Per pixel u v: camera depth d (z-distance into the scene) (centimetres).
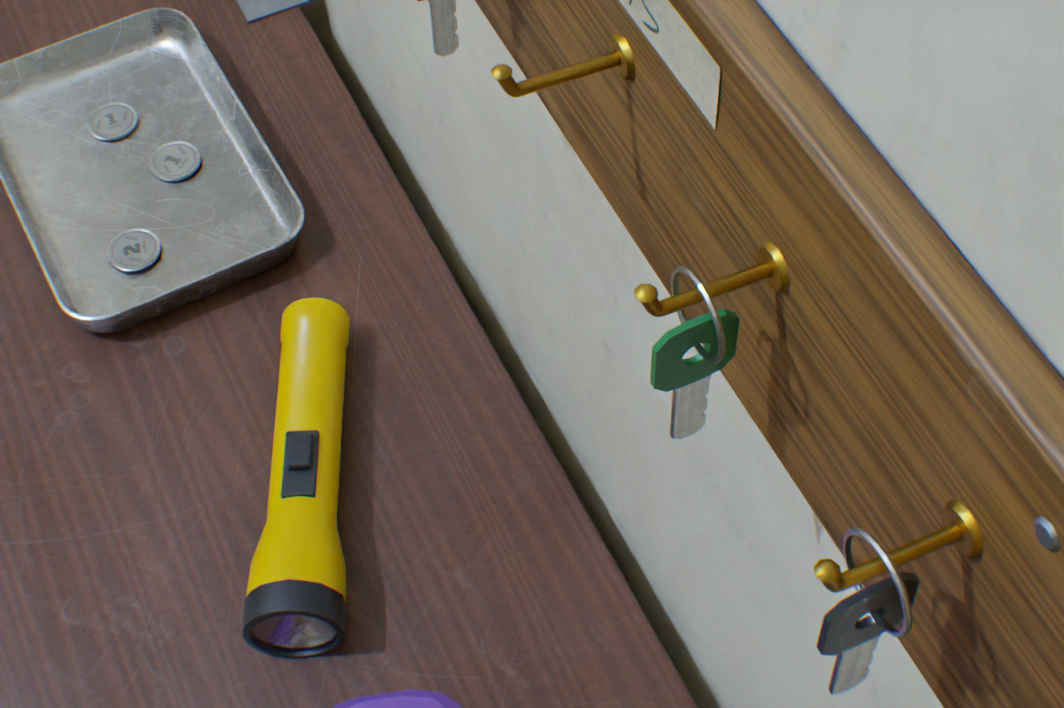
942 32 34.2
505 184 70.6
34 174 84.0
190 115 86.1
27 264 80.9
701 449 59.0
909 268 36.1
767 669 61.1
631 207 51.3
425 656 68.0
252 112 86.6
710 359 42.6
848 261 38.4
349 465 73.6
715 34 40.8
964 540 37.6
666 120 45.9
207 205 82.4
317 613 65.4
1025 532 35.2
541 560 70.5
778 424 46.4
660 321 58.0
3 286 80.1
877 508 42.1
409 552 70.9
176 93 87.1
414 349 77.3
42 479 73.5
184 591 70.1
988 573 37.6
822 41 39.3
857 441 41.7
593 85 50.5
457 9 67.6
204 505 72.5
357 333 77.9
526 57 55.7
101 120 85.7
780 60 39.9
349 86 94.4
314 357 73.5
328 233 81.6
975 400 35.1
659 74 45.1
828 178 37.9
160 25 88.8
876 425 40.3
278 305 79.0
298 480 69.4
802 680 57.9
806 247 40.3
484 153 72.0
